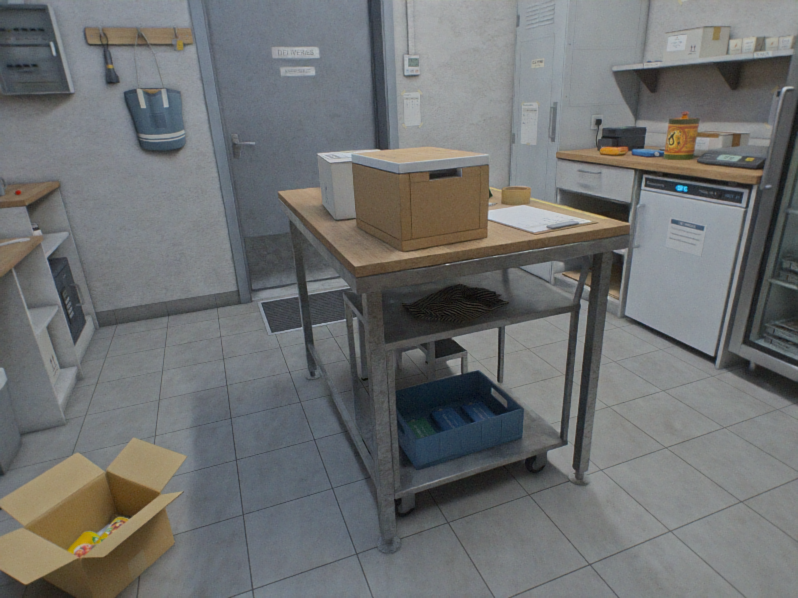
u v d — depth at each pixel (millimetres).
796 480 1719
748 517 1580
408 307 1539
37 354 2070
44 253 2334
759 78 2611
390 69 3300
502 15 3462
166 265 3211
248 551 1537
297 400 2308
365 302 1228
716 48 2674
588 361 1580
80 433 2138
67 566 1357
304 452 1962
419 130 3517
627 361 2517
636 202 2745
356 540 1559
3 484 1861
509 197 1707
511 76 3631
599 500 1671
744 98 2699
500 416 1693
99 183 2932
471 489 1741
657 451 1885
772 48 2360
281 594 1398
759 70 2605
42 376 2104
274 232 3594
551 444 1729
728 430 1982
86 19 2667
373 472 1545
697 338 2502
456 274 1257
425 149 1447
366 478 1813
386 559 1490
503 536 1551
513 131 3679
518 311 1519
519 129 3607
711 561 1440
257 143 3361
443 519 1623
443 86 3476
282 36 3206
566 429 1728
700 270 2421
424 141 3557
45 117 2741
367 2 3320
